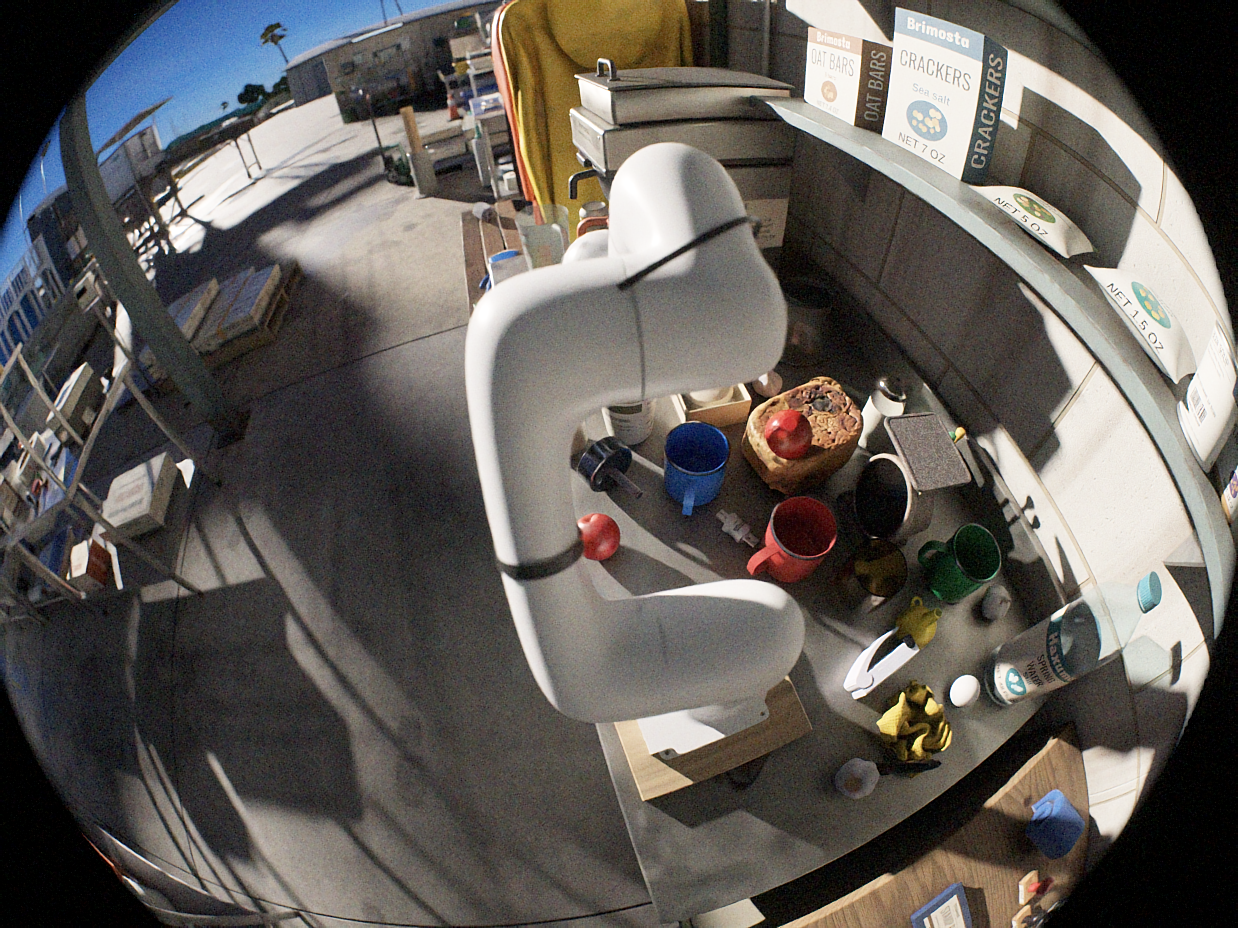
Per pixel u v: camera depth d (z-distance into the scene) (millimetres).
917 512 484
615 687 243
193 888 532
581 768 1149
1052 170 274
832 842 357
